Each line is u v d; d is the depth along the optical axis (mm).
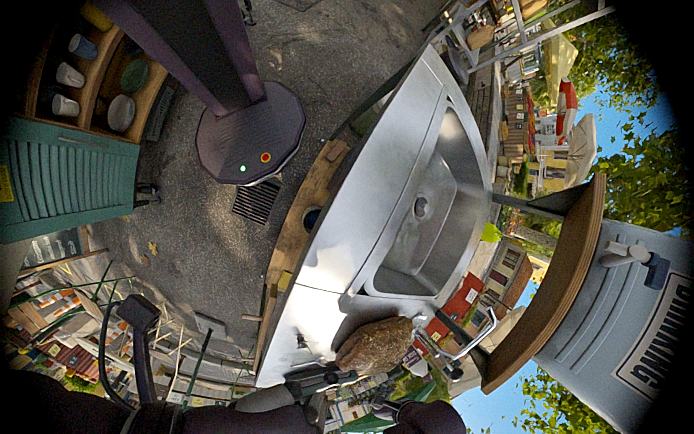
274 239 885
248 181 504
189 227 599
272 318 1115
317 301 152
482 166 194
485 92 584
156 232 455
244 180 493
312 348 195
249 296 956
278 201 811
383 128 105
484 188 229
